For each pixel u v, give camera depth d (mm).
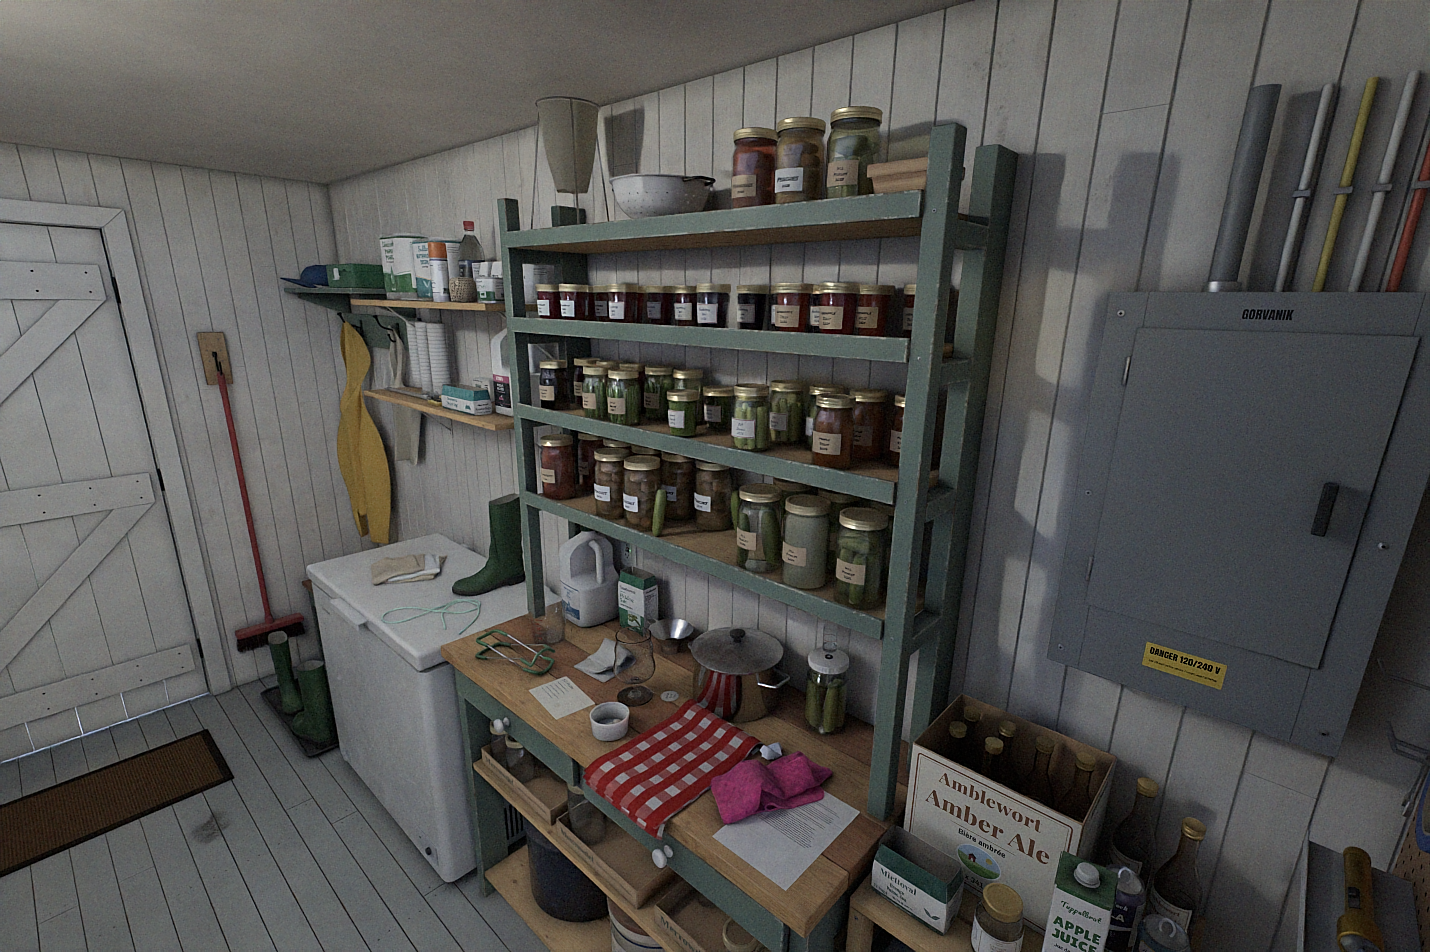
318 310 3082
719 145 1483
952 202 939
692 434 1479
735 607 1746
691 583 1848
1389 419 781
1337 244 854
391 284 2362
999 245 1094
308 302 3046
